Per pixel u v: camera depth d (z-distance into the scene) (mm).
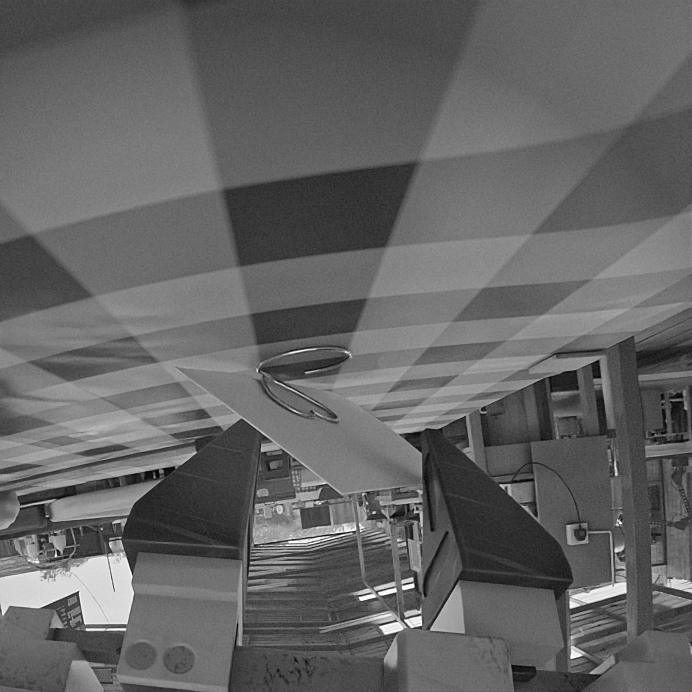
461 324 132
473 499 131
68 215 61
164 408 199
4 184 52
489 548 118
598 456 2112
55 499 599
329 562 18976
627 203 72
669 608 5876
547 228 78
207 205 64
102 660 134
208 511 124
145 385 159
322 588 14215
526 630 111
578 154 59
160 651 114
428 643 104
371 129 52
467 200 68
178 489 130
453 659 102
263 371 161
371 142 54
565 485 2147
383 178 62
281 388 166
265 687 114
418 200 68
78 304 90
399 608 8113
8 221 59
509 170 61
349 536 26855
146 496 127
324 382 192
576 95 50
